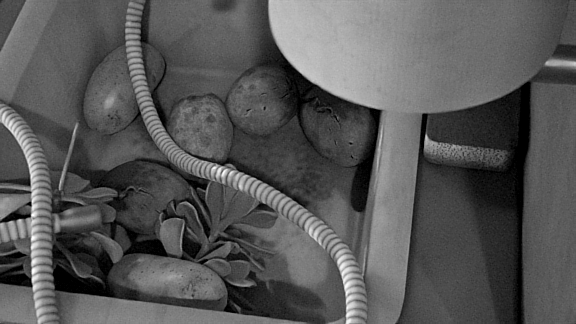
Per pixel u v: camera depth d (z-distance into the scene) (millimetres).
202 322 550
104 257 707
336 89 320
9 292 569
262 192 620
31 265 557
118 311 557
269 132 760
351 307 537
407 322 548
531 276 524
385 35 289
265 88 746
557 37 323
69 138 769
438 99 310
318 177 765
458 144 599
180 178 710
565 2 309
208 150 727
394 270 566
